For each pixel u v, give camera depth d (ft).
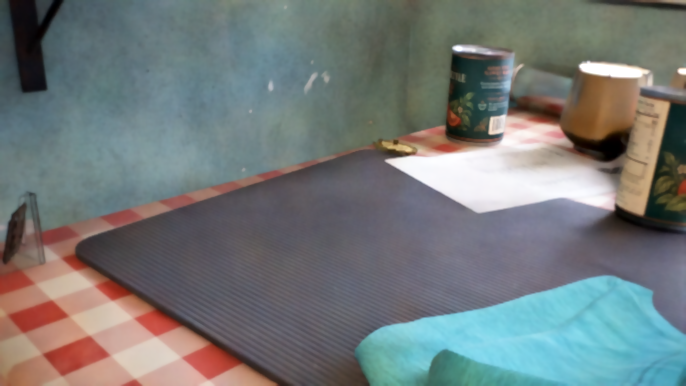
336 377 0.996
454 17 3.220
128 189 2.478
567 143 2.361
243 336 1.095
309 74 2.987
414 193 1.780
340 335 1.106
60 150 2.243
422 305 1.209
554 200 1.760
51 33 2.118
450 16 3.236
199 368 1.027
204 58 2.561
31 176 2.195
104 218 1.585
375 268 1.347
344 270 1.334
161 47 2.414
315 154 3.164
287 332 1.110
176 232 1.489
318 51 2.991
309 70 2.980
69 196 2.313
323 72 3.047
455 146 2.281
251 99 2.786
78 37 2.182
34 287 1.256
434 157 2.141
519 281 1.310
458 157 2.149
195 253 1.389
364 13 3.142
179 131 2.570
